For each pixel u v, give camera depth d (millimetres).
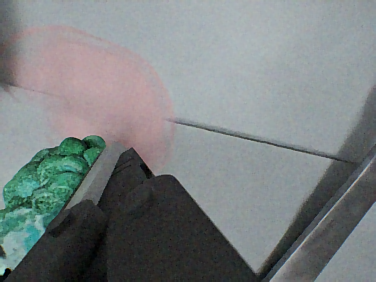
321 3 104
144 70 105
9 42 96
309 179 128
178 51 104
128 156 68
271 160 123
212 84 109
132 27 100
